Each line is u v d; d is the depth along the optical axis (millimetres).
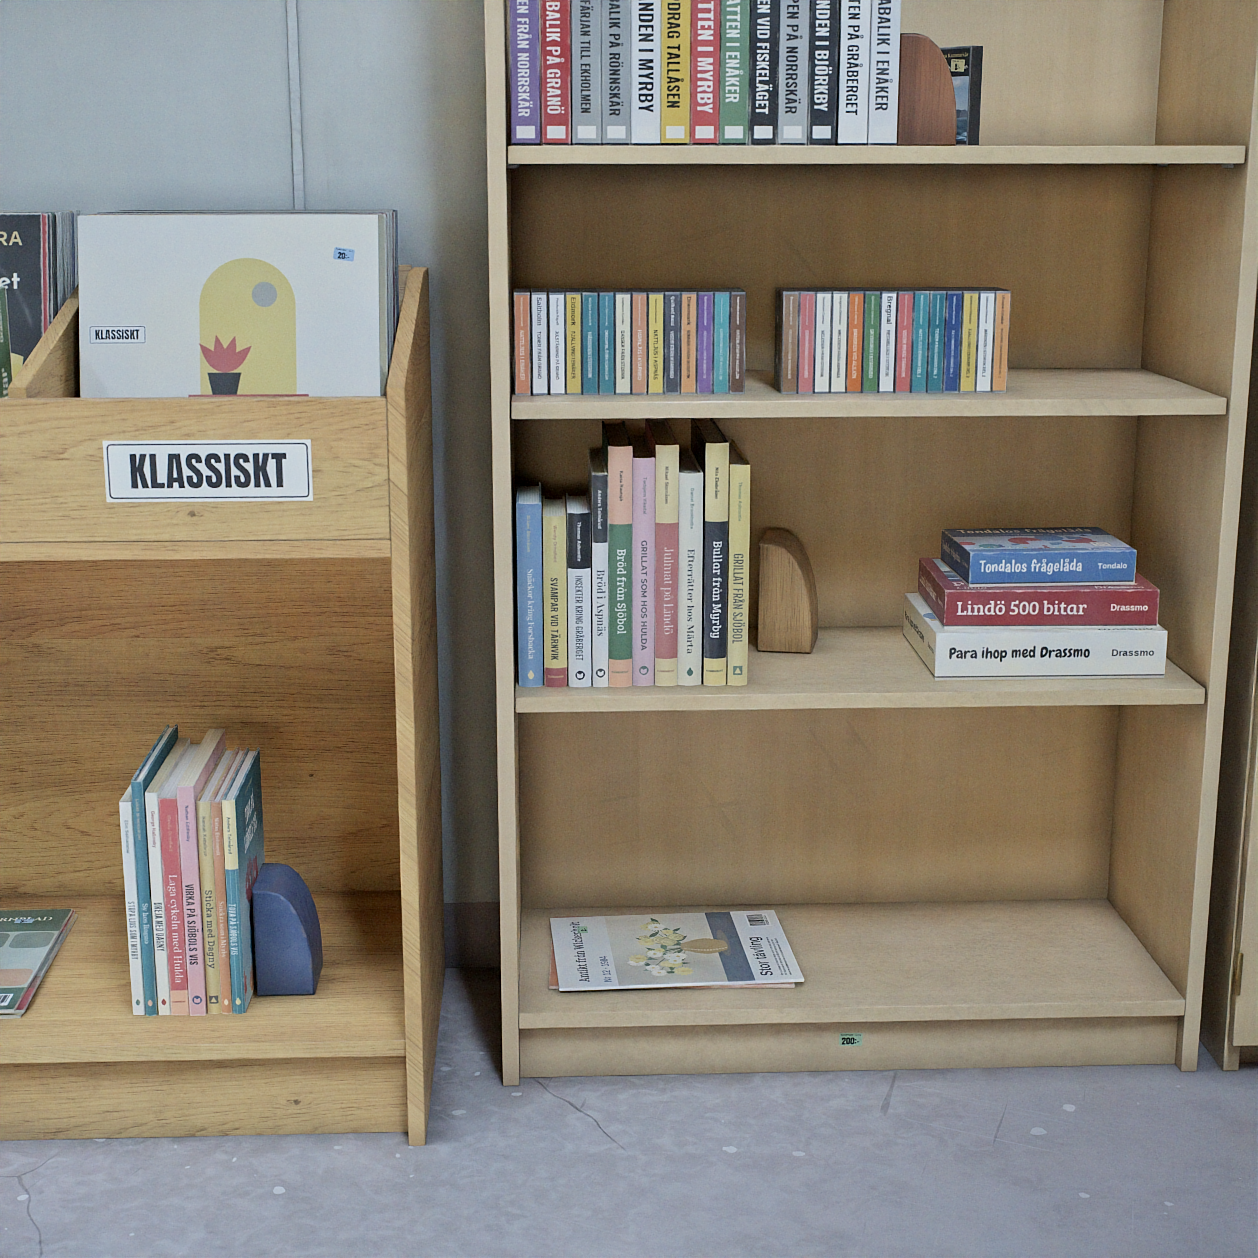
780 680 2136
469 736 2417
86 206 2243
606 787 2422
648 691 2093
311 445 1861
